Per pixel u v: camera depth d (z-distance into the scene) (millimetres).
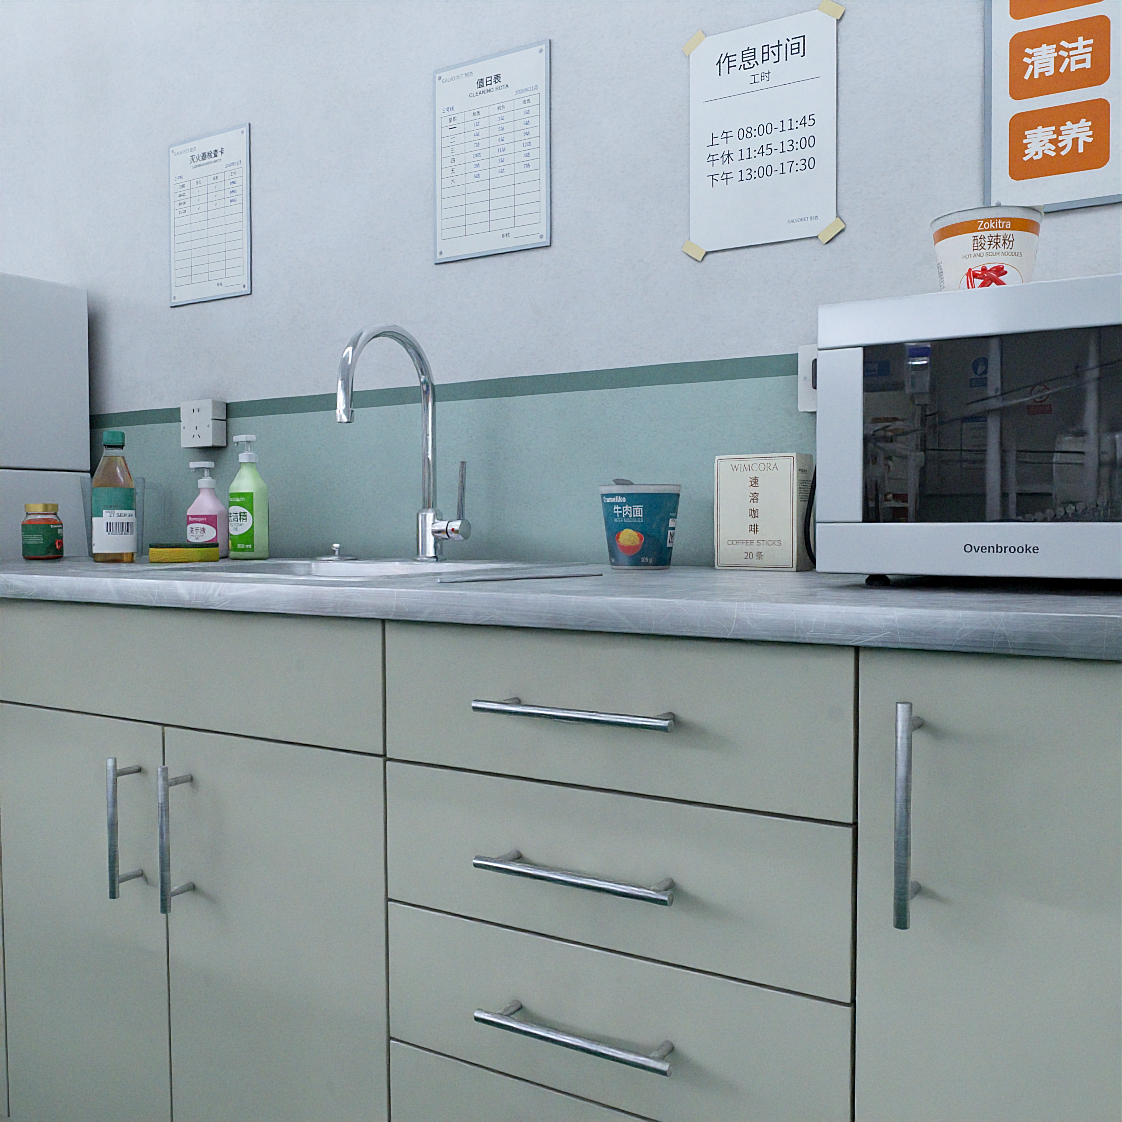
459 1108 1095
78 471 2243
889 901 862
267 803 1224
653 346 1600
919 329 995
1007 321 955
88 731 1390
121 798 1359
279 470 2007
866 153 1428
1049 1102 804
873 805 866
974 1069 831
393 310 1854
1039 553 948
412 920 1119
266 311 2011
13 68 2397
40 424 2147
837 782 881
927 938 847
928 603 849
